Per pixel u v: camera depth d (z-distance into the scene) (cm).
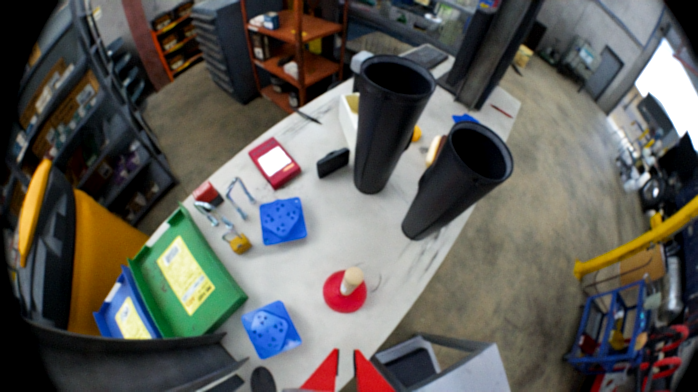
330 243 54.4
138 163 113.8
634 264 144.8
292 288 48.5
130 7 84.6
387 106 33.3
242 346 40.3
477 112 86.2
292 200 54.9
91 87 53.9
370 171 50.6
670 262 111.0
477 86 76.7
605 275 169.3
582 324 126.3
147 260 43.3
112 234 68.7
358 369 14.5
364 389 11.7
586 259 176.4
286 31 130.0
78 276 35.4
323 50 174.5
